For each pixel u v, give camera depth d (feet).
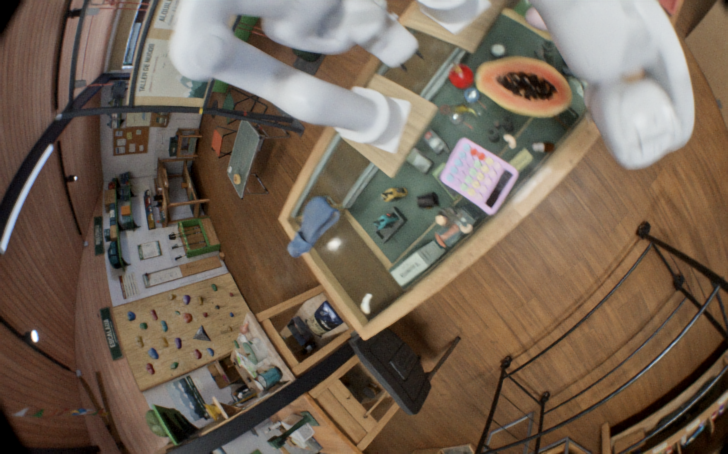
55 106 2.243
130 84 2.681
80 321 4.518
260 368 5.073
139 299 7.447
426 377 3.566
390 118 1.578
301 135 6.831
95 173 7.461
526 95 1.136
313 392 4.189
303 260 7.693
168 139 11.473
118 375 4.723
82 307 4.943
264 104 7.590
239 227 10.311
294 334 7.278
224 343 9.129
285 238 8.098
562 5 0.284
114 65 5.354
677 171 1.767
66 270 4.310
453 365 5.134
